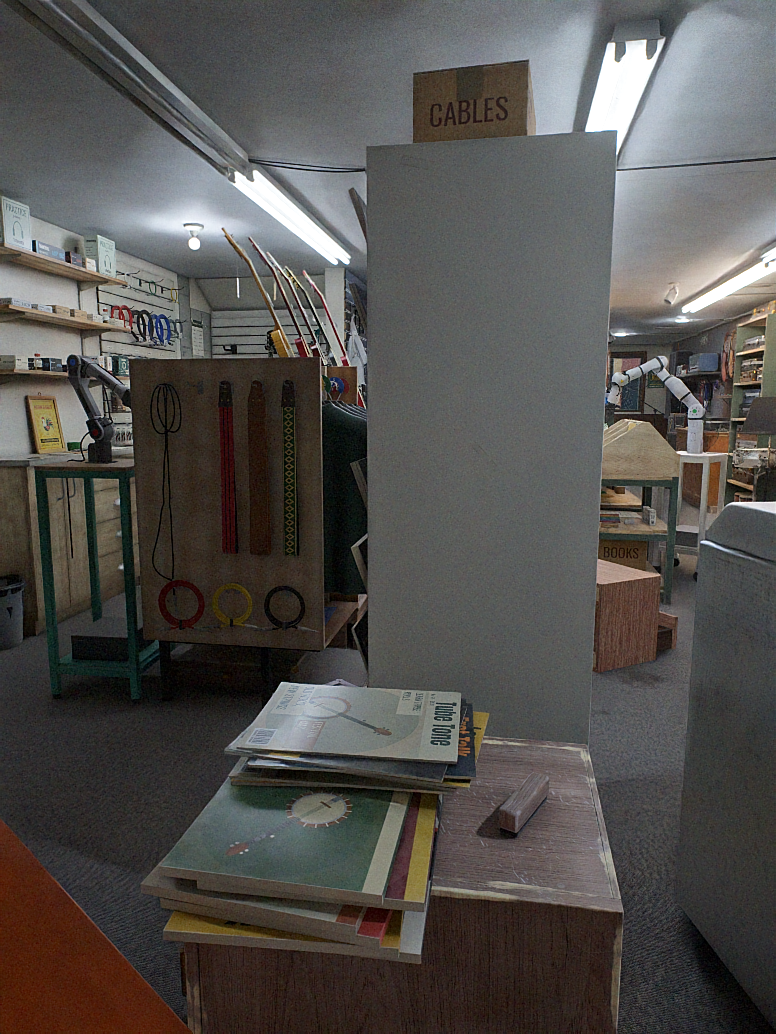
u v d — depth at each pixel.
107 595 4.314
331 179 3.240
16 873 0.405
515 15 1.879
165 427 2.546
